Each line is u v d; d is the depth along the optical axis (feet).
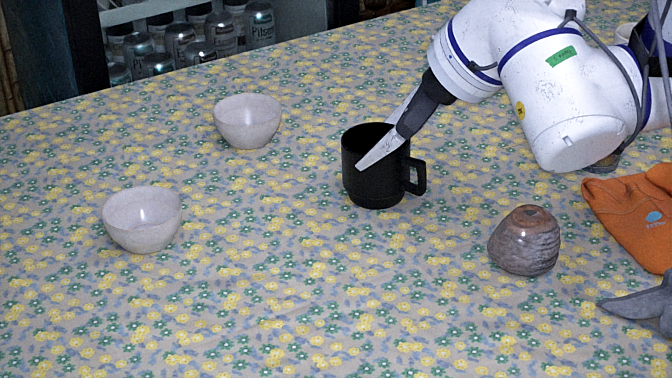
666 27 3.461
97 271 4.151
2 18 7.463
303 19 7.017
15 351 3.763
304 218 4.416
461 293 3.961
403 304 3.918
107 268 4.165
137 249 4.189
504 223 4.033
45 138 5.062
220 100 5.330
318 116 5.155
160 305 3.959
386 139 4.065
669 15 3.427
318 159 4.814
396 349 3.710
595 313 3.837
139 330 3.841
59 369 3.676
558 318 3.821
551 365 3.613
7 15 7.172
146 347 3.761
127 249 4.221
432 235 4.283
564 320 3.810
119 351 3.747
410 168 4.722
